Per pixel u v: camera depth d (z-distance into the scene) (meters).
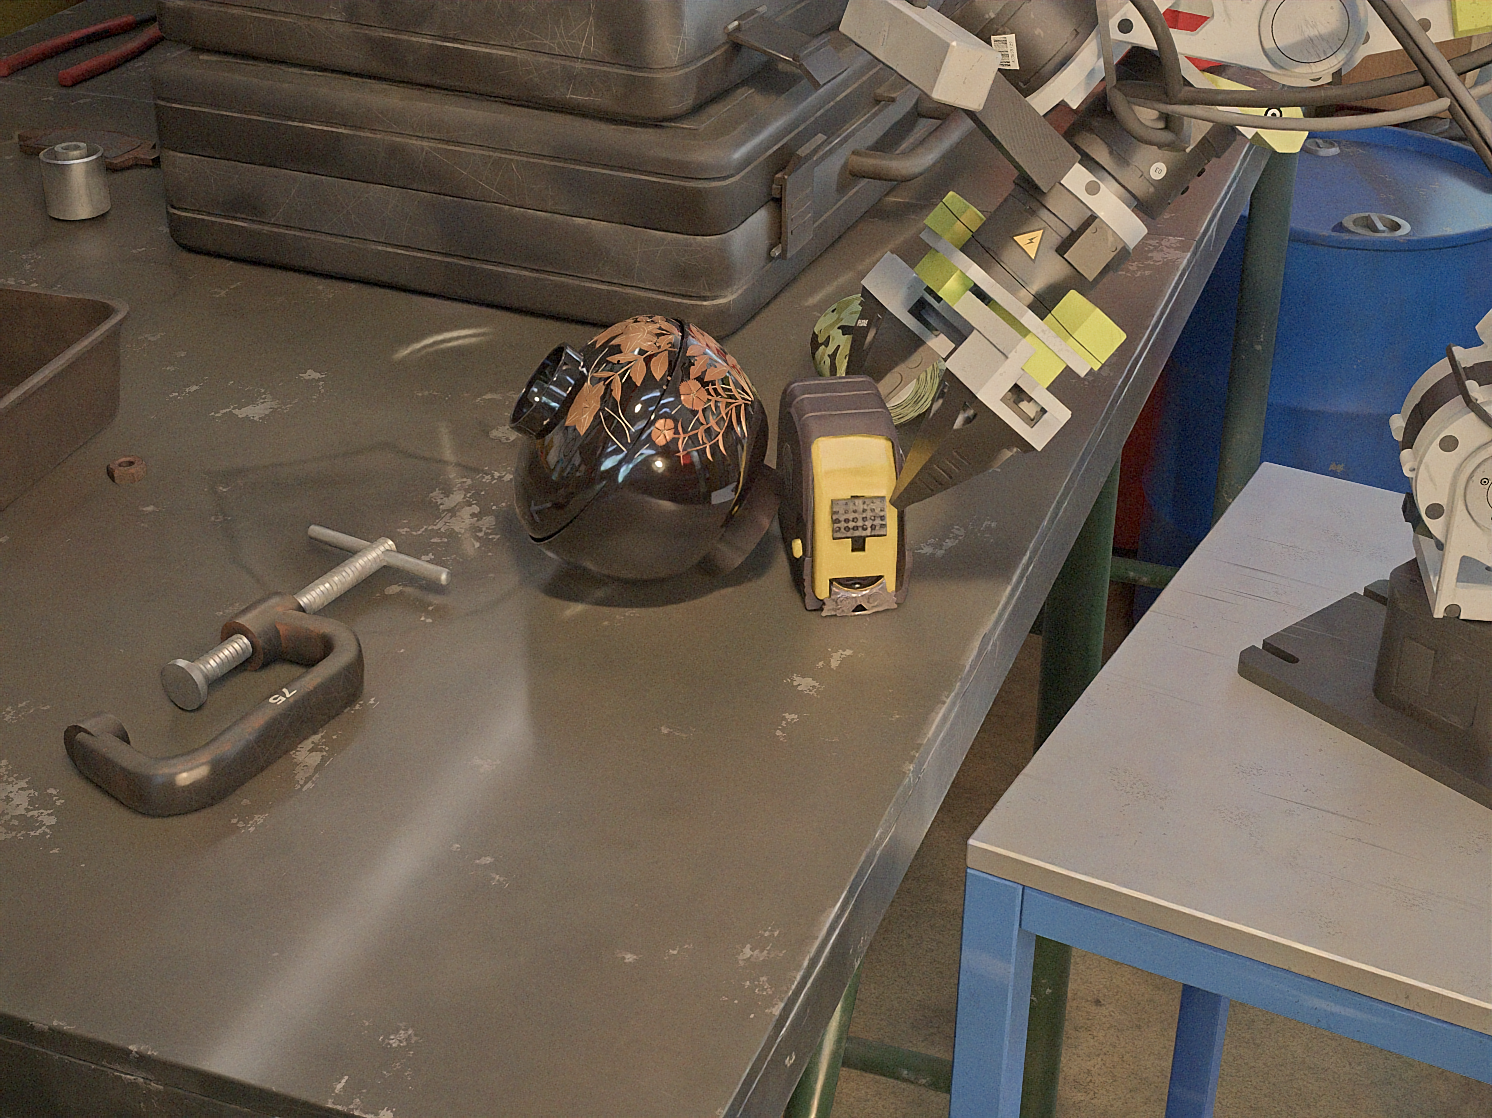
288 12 1.296
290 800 0.889
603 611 1.017
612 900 0.836
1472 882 1.010
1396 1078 2.057
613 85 1.220
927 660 0.982
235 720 0.938
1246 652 1.160
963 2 0.962
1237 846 1.033
